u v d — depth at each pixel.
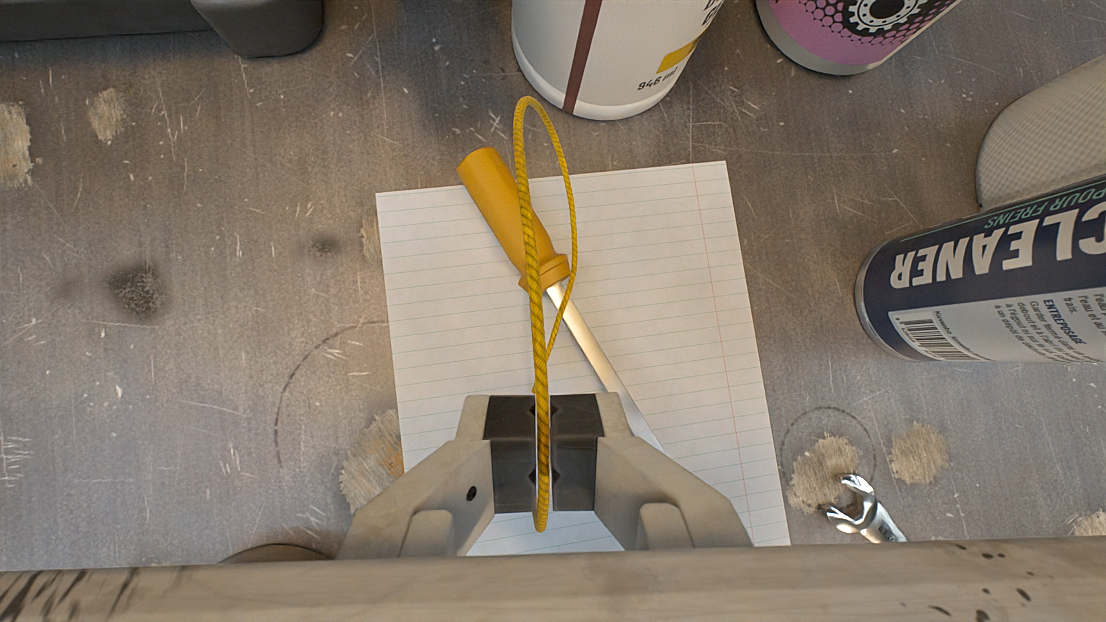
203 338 0.207
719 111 0.242
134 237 0.208
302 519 0.204
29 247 0.204
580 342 0.207
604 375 0.206
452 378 0.215
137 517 0.198
